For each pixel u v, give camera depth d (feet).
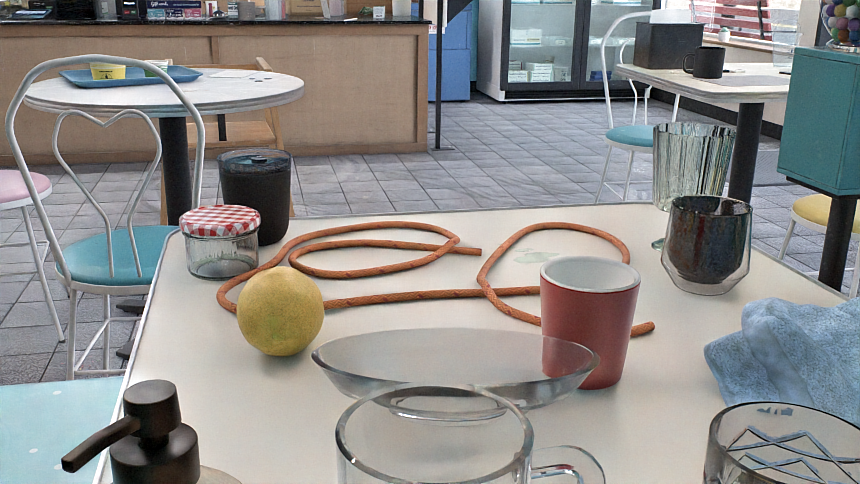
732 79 8.348
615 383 2.180
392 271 2.961
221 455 1.852
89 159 15.186
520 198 13.195
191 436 1.000
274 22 14.996
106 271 5.663
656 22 9.198
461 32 21.887
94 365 7.548
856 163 5.152
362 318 2.583
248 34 15.063
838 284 5.724
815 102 5.357
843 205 5.549
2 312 8.670
